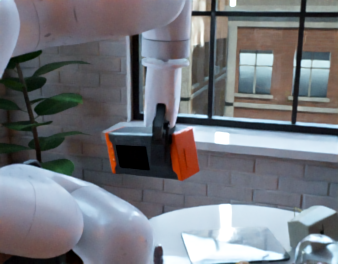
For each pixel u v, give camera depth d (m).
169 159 0.718
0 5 0.389
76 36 0.521
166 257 1.093
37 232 0.481
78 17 0.505
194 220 1.294
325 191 2.022
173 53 0.668
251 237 1.180
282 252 1.107
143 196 2.312
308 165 2.015
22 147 1.948
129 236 0.550
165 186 2.261
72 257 2.480
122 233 0.547
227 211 1.356
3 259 1.337
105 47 2.161
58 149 2.381
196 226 1.257
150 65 0.680
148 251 0.581
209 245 1.137
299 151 1.790
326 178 2.005
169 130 0.706
